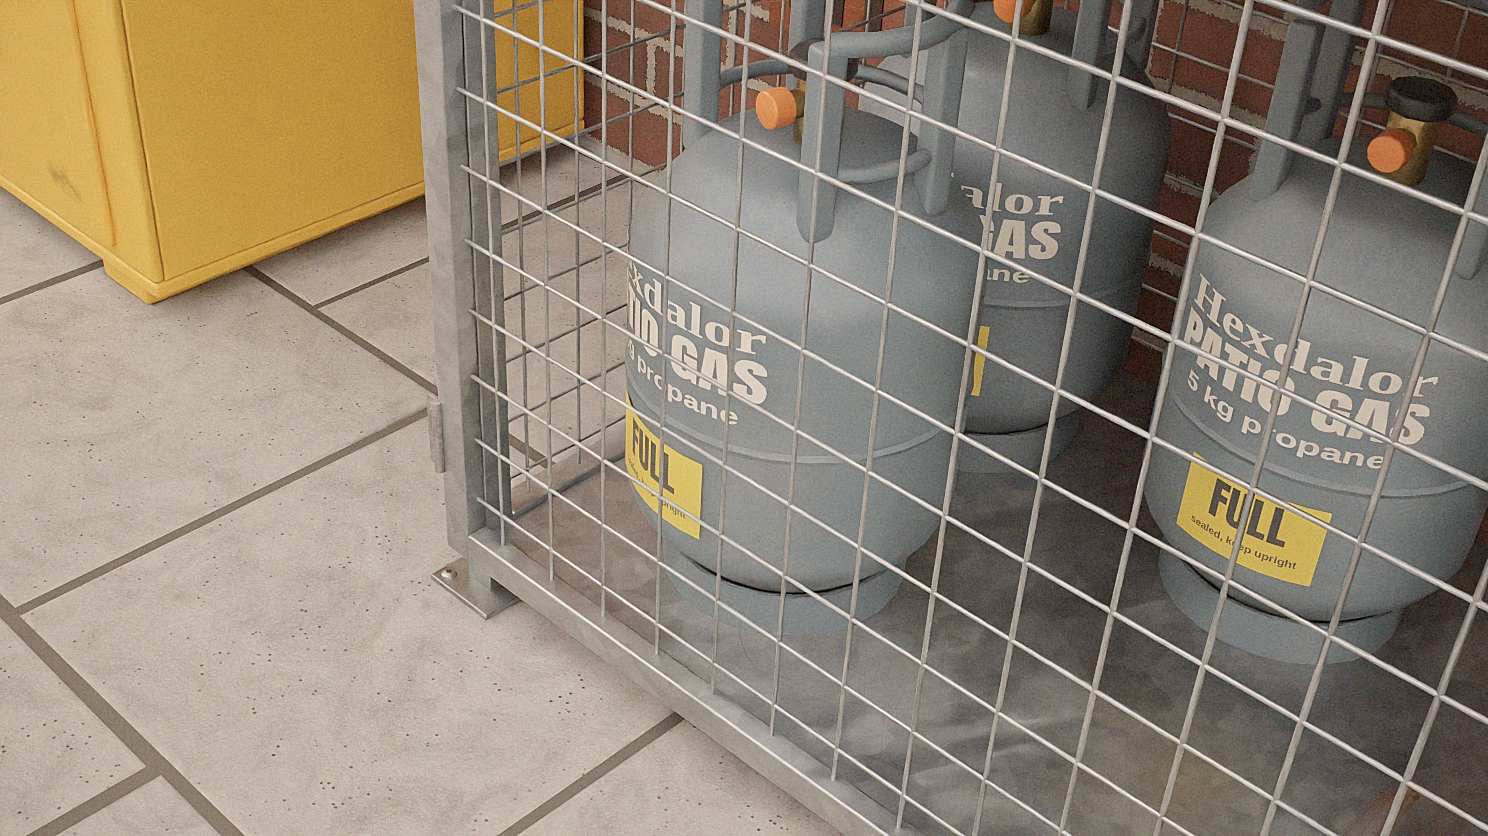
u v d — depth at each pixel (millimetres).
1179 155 1396
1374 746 1123
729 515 1099
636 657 1146
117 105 1449
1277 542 1104
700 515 1112
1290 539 1098
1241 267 1060
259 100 1537
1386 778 1100
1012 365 825
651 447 1119
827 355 1020
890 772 1085
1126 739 1118
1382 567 1100
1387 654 1197
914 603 1218
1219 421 1098
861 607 1190
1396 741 1128
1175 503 1159
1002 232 1195
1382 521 1078
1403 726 1139
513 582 1219
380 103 1641
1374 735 1131
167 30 1438
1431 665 1190
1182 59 1359
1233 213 1090
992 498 1321
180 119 1485
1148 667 1175
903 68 1229
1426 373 1014
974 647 1183
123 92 1434
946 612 1211
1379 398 1027
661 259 1045
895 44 947
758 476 1075
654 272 985
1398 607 1135
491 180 1063
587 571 1228
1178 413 1139
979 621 912
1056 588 1238
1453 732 1137
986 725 1123
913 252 1025
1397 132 1023
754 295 1011
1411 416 1032
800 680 1148
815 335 1012
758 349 1022
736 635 1181
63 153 1566
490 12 1045
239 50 1499
